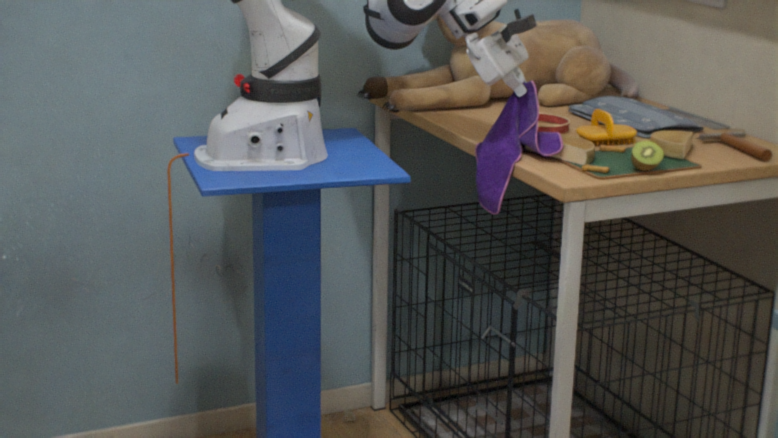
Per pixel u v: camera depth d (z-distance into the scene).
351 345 2.934
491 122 2.472
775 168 2.211
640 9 2.711
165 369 2.754
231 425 2.849
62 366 2.652
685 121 2.418
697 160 2.220
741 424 2.417
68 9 2.443
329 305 2.878
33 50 2.438
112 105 2.534
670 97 2.647
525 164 2.172
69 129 2.512
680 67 2.604
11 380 2.614
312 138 2.054
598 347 3.020
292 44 1.997
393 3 2.116
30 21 2.419
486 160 2.209
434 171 2.891
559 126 2.363
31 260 2.558
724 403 2.590
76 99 2.500
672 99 2.641
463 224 2.965
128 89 2.539
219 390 2.824
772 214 2.390
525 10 2.867
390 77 2.644
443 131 2.424
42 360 2.629
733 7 2.428
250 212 2.729
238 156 2.028
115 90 2.528
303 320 2.154
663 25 2.642
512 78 2.177
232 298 2.771
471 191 2.948
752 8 2.378
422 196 2.897
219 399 2.831
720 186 2.175
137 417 2.759
